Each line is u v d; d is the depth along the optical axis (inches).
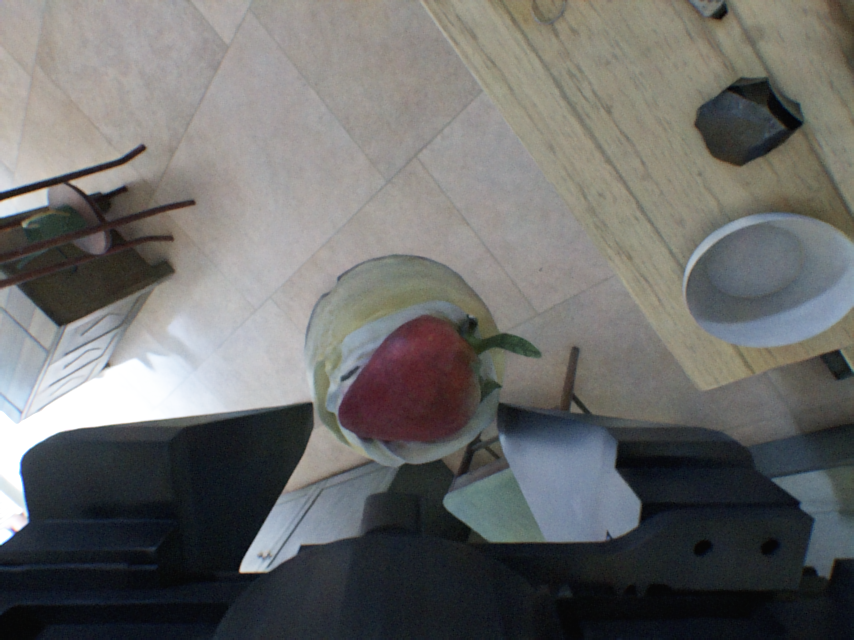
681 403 51.18
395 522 2.41
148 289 72.15
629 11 11.34
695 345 15.10
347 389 5.16
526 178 45.03
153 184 66.35
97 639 2.92
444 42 41.60
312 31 45.79
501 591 2.24
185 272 74.12
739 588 2.99
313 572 2.21
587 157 13.43
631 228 13.98
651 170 12.96
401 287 5.67
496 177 46.15
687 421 52.06
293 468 5.53
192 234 68.66
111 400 111.90
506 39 12.69
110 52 57.03
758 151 11.06
